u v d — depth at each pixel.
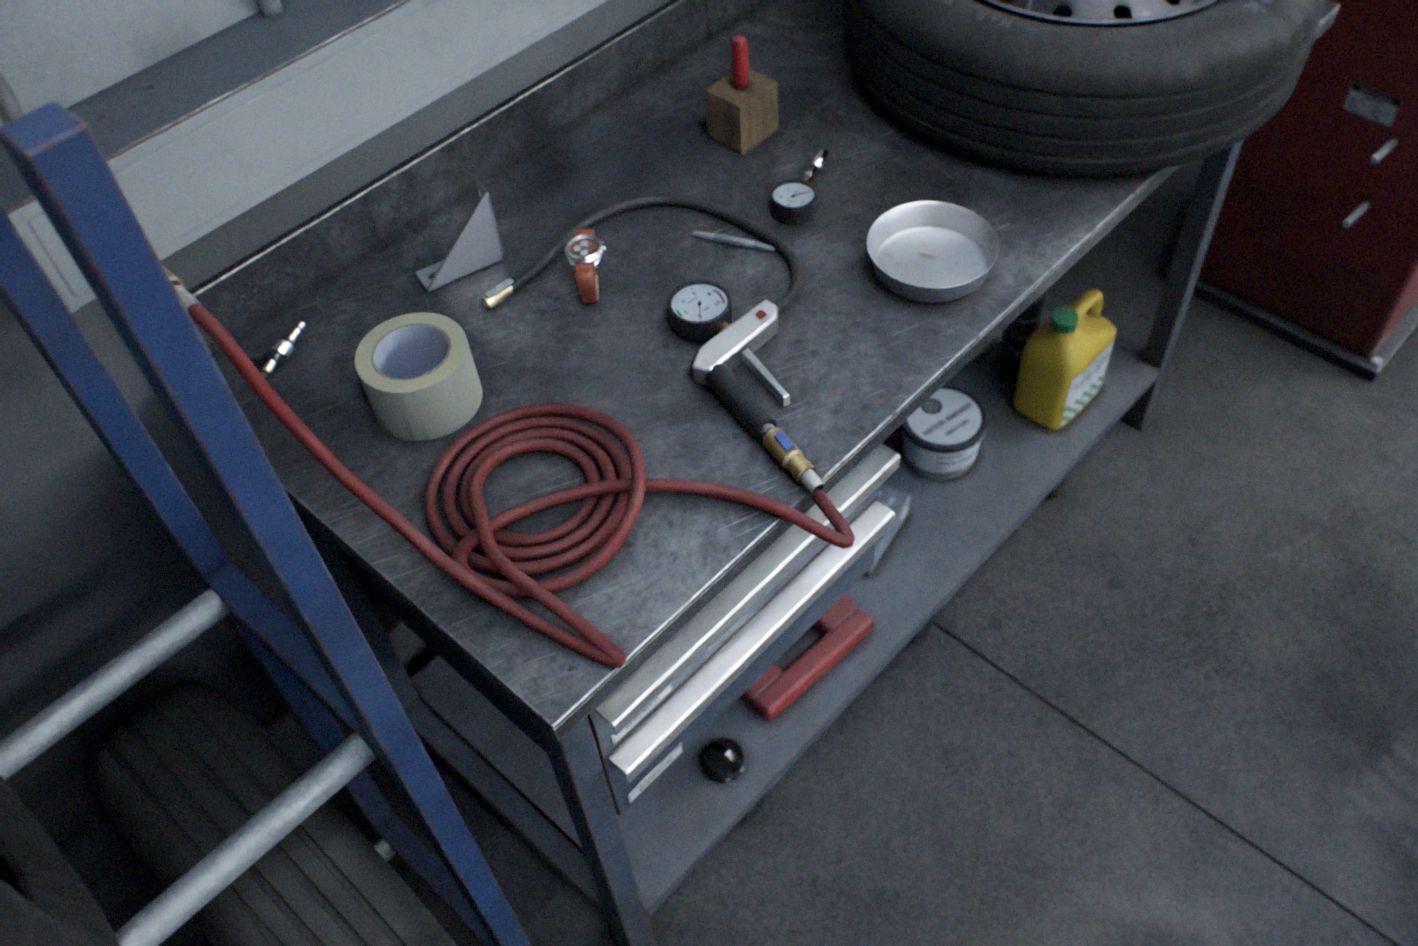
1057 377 2.104
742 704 1.893
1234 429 2.425
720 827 1.772
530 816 1.797
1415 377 2.493
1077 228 1.456
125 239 0.680
